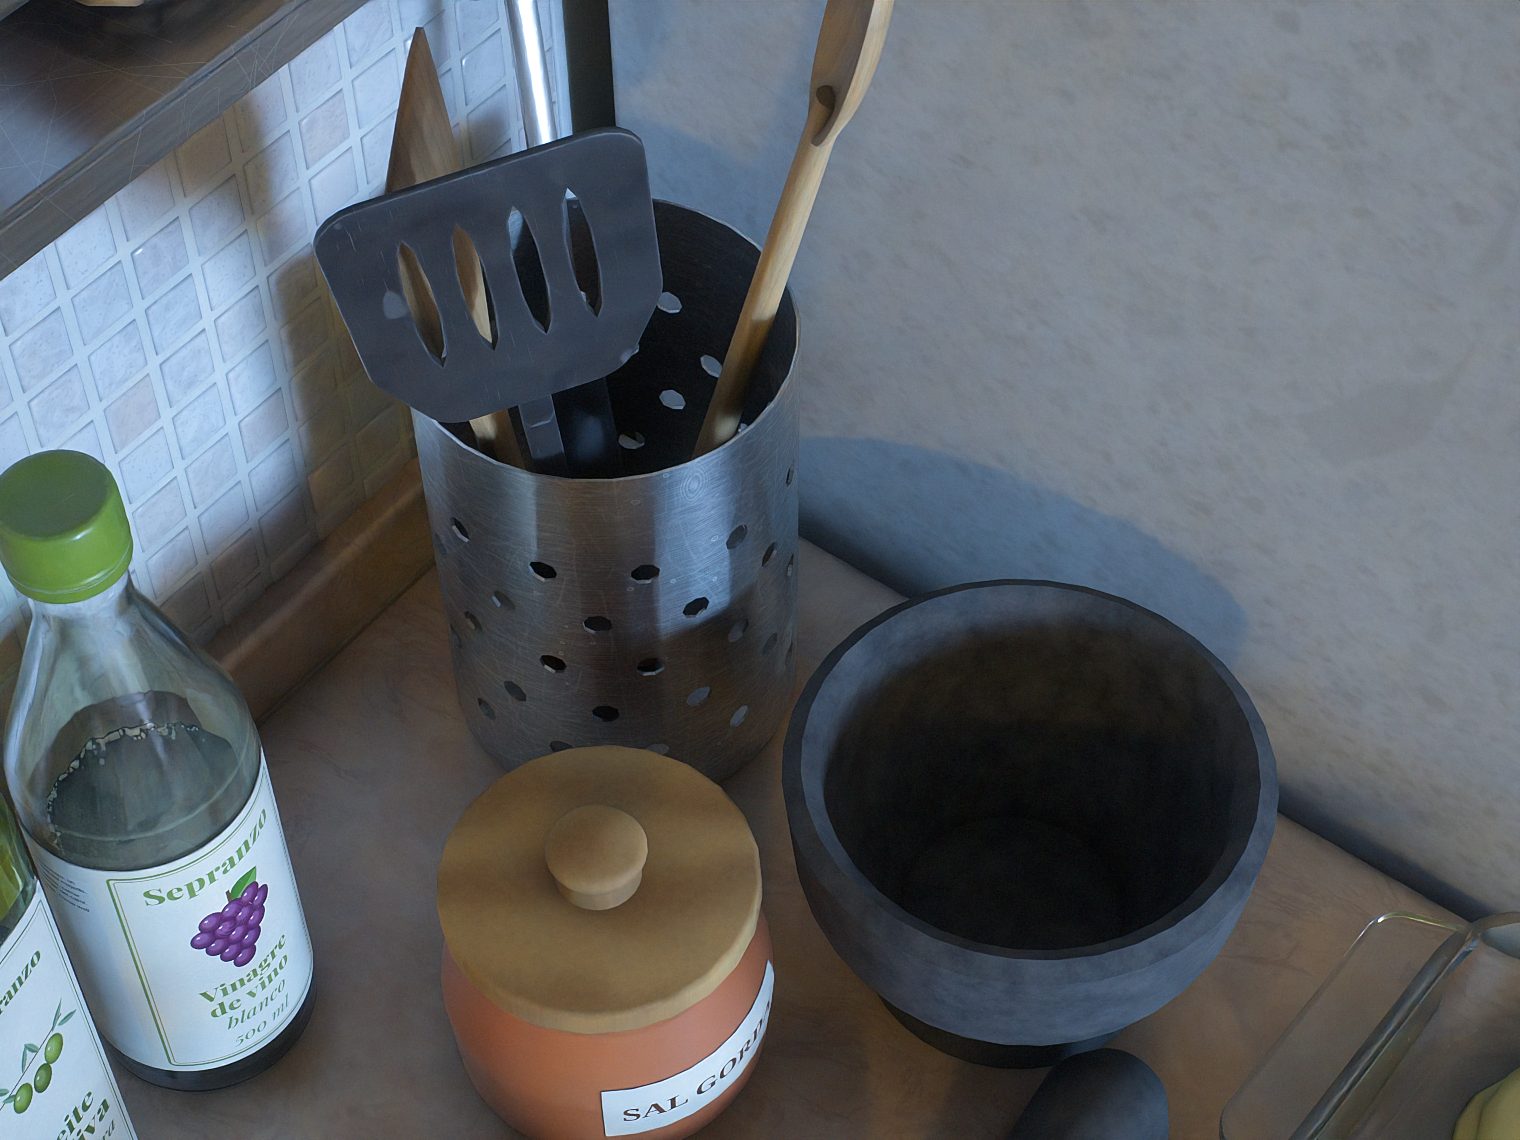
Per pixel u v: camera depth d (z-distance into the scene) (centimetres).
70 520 65.6
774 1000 84.3
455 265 65.3
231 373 82.5
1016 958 74.3
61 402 76.6
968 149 79.9
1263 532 82.5
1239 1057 82.9
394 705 91.5
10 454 75.9
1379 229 71.8
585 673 83.2
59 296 74.6
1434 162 69.1
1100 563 88.6
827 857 76.4
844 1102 82.1
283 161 79.5
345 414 88.7
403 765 89.9
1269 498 81.4
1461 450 75.1
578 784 78.5
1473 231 69.8
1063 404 84.6
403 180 65.5
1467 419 74.2
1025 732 85.3
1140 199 76.7
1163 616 88.3
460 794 89.2
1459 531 77.2
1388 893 86.5
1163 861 83.0
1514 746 81.6
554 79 89.3
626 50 87.1
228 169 77.9
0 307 72.7
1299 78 70.2
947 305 85.1
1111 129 75.6
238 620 88.9
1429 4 66.1
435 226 63.7
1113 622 81.9
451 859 77.0
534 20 79.2
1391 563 79.8
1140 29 72.6
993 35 76.2
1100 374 82.6
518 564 80.0
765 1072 82.8
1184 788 82.8
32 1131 71.0
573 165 63.5
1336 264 73.5
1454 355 73.0
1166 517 85.0
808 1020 83.9
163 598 85.3
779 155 85.6
